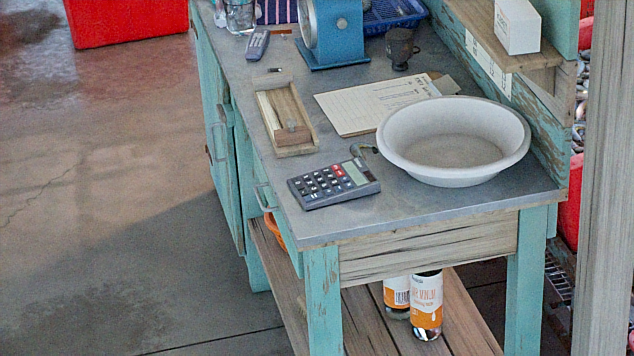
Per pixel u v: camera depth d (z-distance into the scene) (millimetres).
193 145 4489
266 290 3729
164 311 3670
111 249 3957
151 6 5177
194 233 4009
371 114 2916
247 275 3800
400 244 2645
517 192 2612
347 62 3142
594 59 2377
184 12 5236
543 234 2720
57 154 4485
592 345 2673
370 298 3230
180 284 3779
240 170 3491
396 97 2981
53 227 4082
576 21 2412
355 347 3066
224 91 3410
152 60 5094
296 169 2737
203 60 3729
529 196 2604
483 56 2939
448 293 3230
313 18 3077
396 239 2635
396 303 3113
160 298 3725
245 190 3527
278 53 3231
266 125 2881
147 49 5185
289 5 3476
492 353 3020
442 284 3006
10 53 5222
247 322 3605
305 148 2783
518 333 2854
